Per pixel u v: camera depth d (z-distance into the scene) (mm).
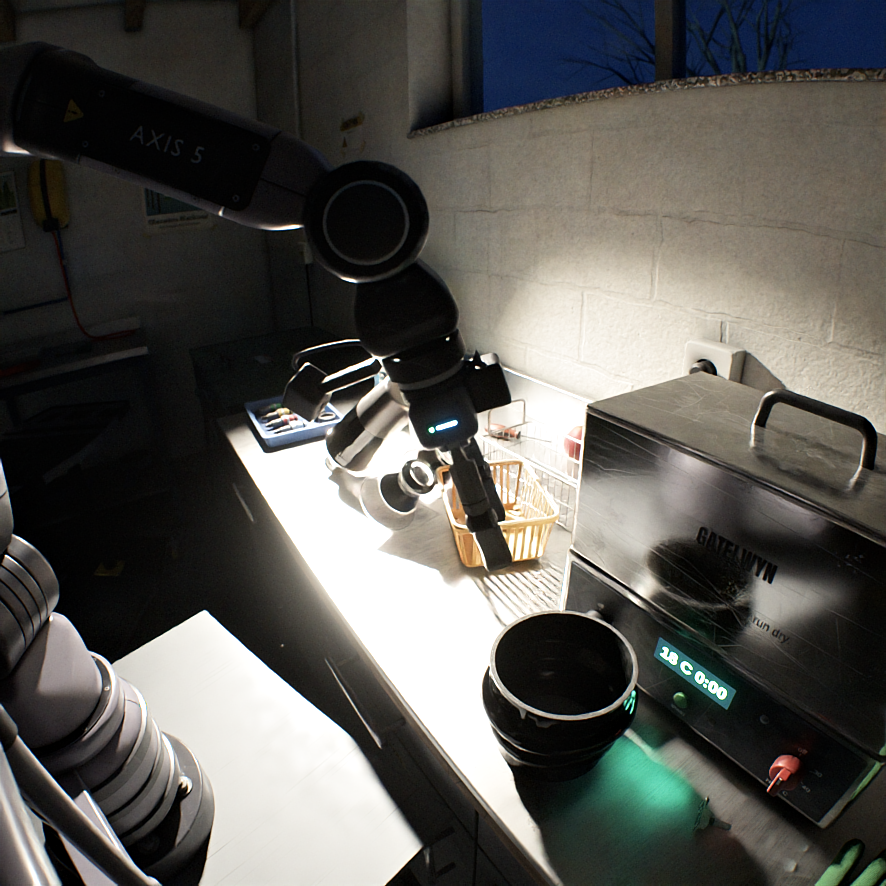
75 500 2192
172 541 2149
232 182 215
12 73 170
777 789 326
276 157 212
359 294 245
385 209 221
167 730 609
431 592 657
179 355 2608
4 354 2019
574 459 949
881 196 488
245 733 616
